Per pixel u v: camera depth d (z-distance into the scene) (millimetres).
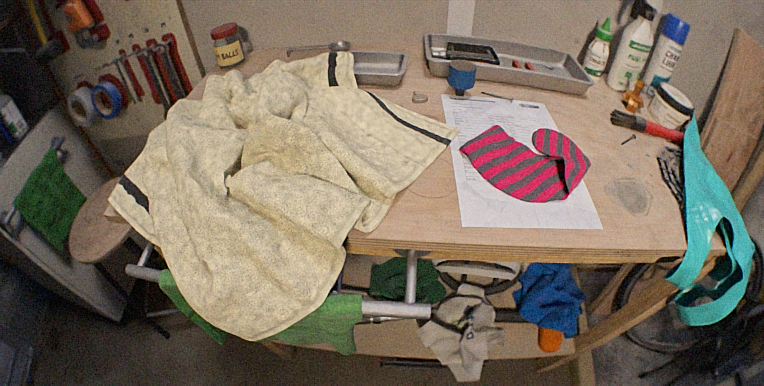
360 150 345
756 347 681
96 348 1019
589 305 1077
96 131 768
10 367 706
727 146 461
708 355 546
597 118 412
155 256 1322
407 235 295
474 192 322
